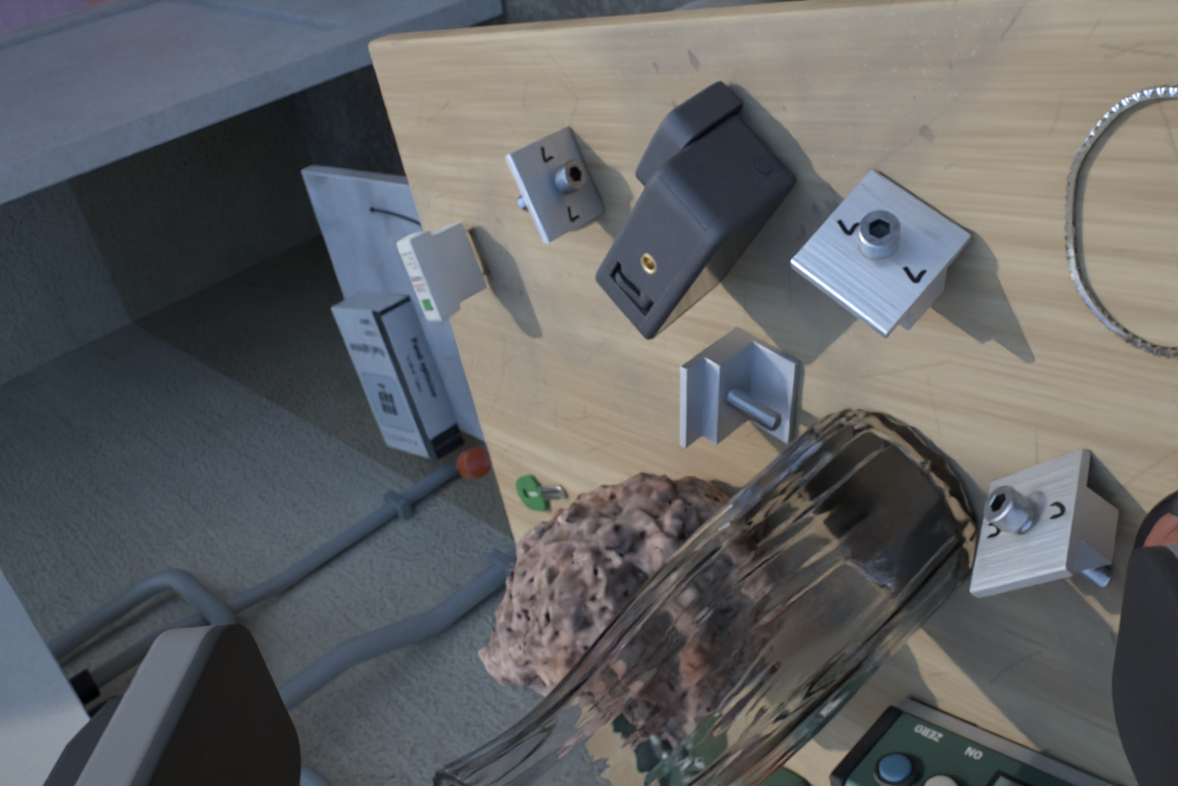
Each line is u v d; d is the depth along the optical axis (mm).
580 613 423
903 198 328
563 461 593
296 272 2345
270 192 2478
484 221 543
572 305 513
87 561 1408
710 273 375
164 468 1607
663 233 353
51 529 1519
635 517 436
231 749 91
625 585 425
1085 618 352
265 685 99
